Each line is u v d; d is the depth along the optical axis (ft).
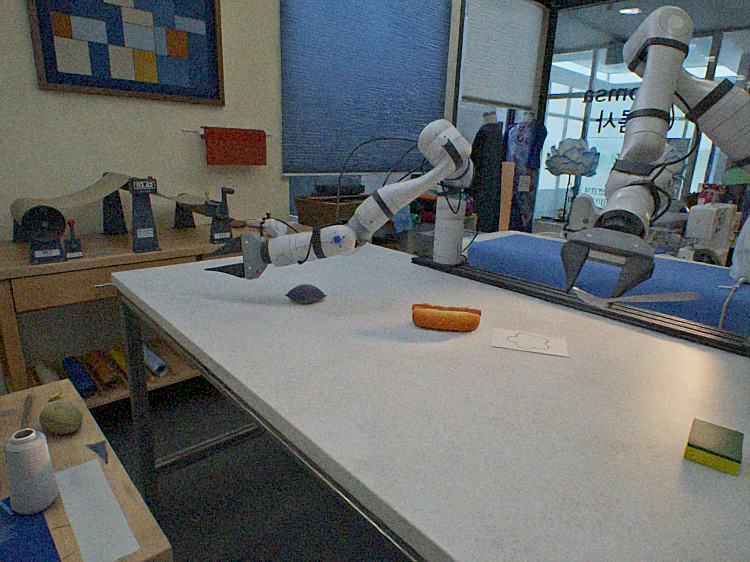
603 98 14.295
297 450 2.265
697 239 7.638
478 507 1.693
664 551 1.533
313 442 2.033
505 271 5.742
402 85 11.198
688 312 4.409
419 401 2.389
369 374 2.653
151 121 7.720
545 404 2.408
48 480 2.164
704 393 2.585
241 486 5.809
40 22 6.451
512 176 14.264
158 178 7.991
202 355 2.901
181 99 7.858
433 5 11.288
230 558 4.797
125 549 1.986
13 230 6.557
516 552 1.508
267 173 9.376
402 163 11.780
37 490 2.123
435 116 12.211
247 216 9.286
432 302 3.947
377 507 1.746
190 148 8.244
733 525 1.654
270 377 2.575
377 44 10.413
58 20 6.578
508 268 5.706
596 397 2.497
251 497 5.635
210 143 8.103
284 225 3.801
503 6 13.131
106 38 7.012
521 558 1.486
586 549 1.530
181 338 3.155
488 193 13.047
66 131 6.962
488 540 1.550
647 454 2.033
